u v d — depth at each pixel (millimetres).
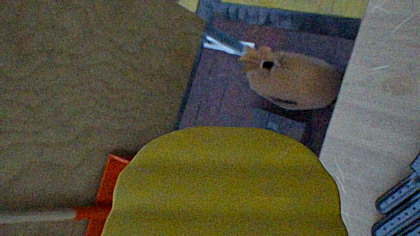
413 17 517
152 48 1273
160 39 1290
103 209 1213
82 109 1126
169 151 179
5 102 949
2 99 942
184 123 1813
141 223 152
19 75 959
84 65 1094
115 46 1158
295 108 1479
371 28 544
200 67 1809
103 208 1215
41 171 1074
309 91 1295
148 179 167
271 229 150
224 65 1740
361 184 523
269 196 161
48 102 1038
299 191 162
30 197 1067
